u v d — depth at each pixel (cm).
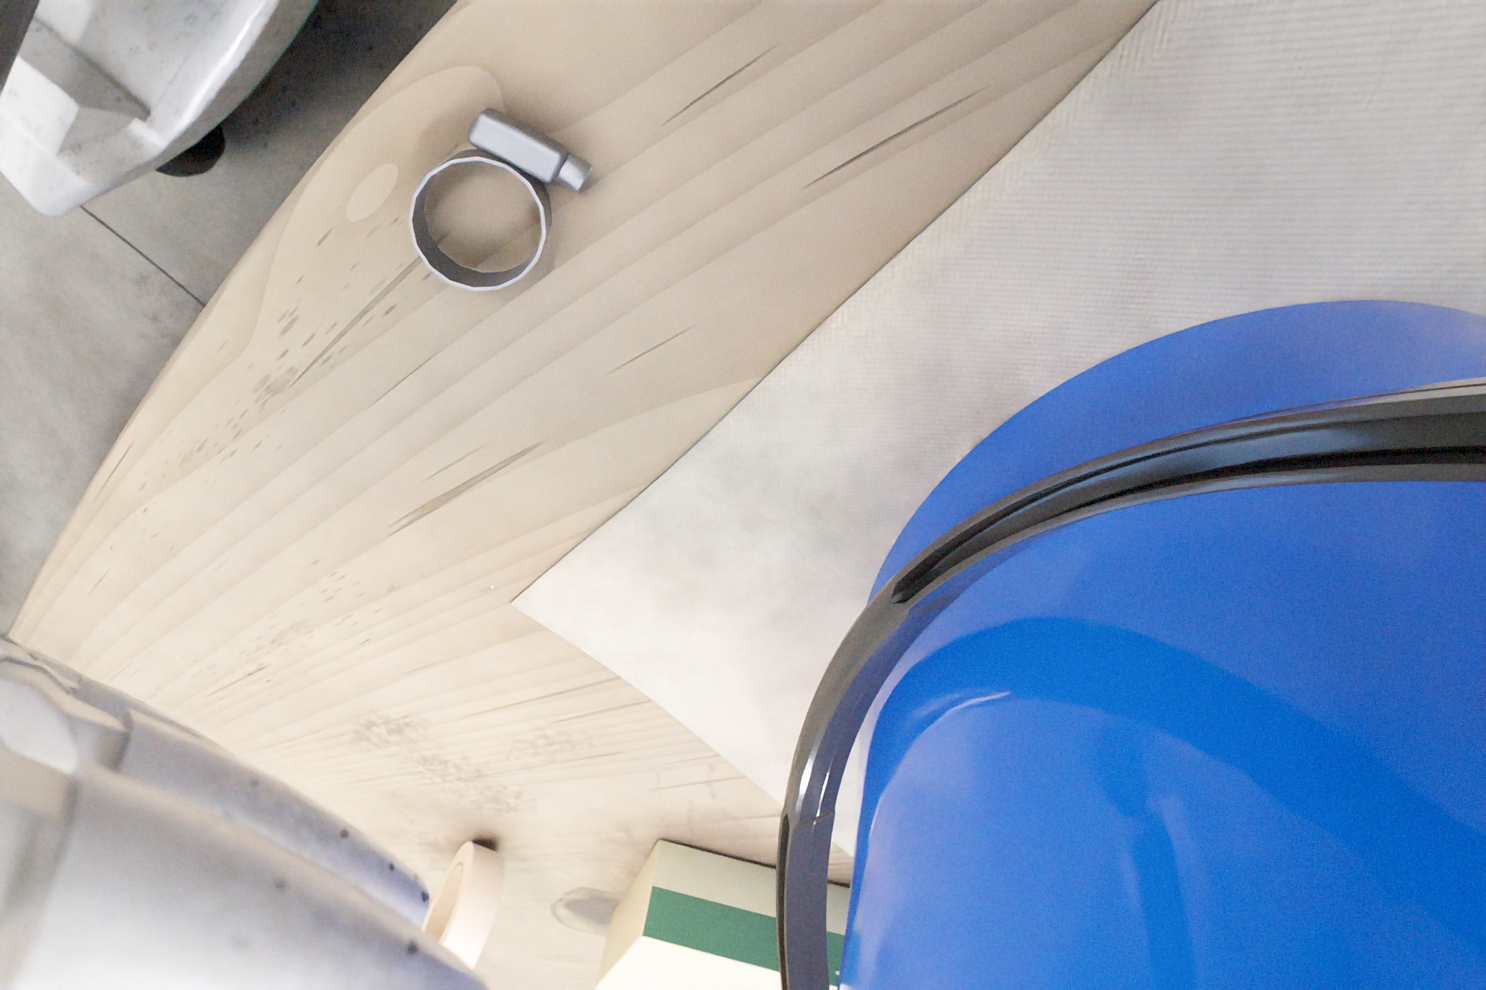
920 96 6.4
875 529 14.6
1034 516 6.9
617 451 17.1
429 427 19.3
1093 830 6.2
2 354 129.3
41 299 112.5
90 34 45.2
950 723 10.3
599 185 11.2
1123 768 5.9
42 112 48.7
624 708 26.7
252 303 17.7
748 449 14.9
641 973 36.5
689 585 19.7
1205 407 5.4
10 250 103.3
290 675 36.1
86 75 47.9
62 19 44.0
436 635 28.2
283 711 40.0
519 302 14.6
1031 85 5.0
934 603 10.2
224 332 18.9
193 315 106.1
